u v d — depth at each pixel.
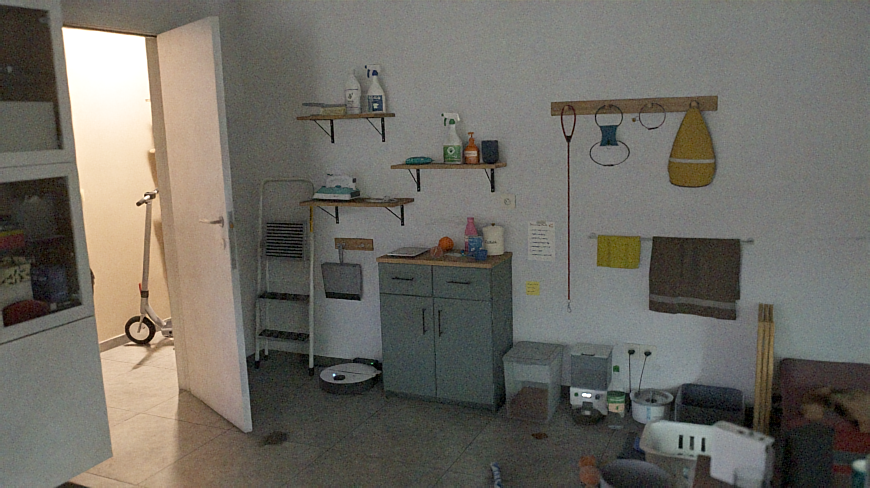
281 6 4.186
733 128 3.303
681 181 3.366
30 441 2.695
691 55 3.324
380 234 4.173
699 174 3.325
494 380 3.659
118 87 4.977
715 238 3.360
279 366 4.528
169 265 4.052
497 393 3.711
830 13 3.064
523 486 2.944
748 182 3.316
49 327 2.757
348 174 4.193
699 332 3.524
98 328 4.903
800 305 3.313
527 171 3.746
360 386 3.987
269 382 4.249
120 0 3.511
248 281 4.514
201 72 3.354
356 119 4.109
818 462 1.794
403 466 3.153
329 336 4.446
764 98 3.228
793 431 1.795
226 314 3.511
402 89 3.959
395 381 3.876
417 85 3.918
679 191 3.450
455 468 3.119
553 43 3.577
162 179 3.964
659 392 3.590
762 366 3.039
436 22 3.811
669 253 3.450
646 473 2.545
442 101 3.874
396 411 3.761
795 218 3.260
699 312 3.435
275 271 4.533
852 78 3.071
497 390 3.709
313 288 4.309
